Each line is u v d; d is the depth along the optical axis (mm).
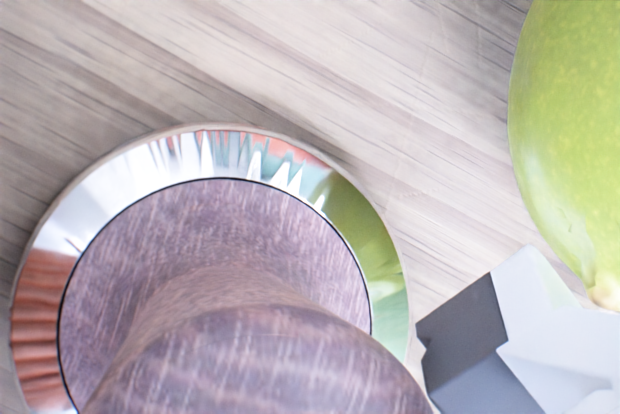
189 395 124
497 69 225
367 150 221
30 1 209
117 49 213
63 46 211
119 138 213
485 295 143
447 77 223
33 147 211
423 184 224
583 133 179
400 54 222
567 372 123
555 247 195
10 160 210
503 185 226
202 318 129
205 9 215
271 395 125
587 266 188
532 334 131
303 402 126
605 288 186
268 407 125
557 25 186
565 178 183
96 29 212
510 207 227
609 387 118
